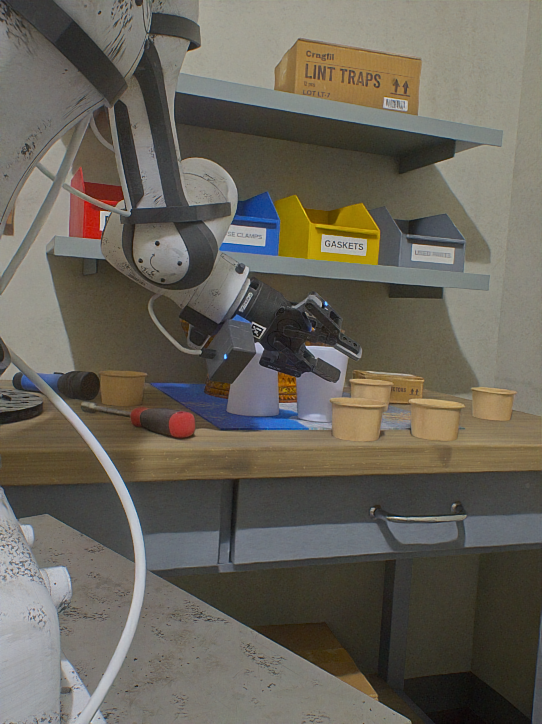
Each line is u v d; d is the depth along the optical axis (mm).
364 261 1264
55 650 293
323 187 1481
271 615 1530
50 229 1299
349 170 1498
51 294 1310
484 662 1686
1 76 294
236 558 876
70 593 342
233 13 1381
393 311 1567
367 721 338
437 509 975
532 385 1560
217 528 864
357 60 1252
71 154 387
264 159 1430
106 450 752
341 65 1245
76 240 1078
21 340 1299
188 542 852
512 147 1636
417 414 942
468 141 1306
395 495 949
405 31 1514
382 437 928
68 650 388
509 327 1636
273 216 1228
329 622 1583
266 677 372
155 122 664
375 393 1139
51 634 292
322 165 1475
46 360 1318
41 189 1287
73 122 340
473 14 1568
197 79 1120
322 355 985
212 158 1392
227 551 886
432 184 1572
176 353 1403
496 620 1649
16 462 720
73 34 293
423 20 1526
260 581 1514
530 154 1592
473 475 991
